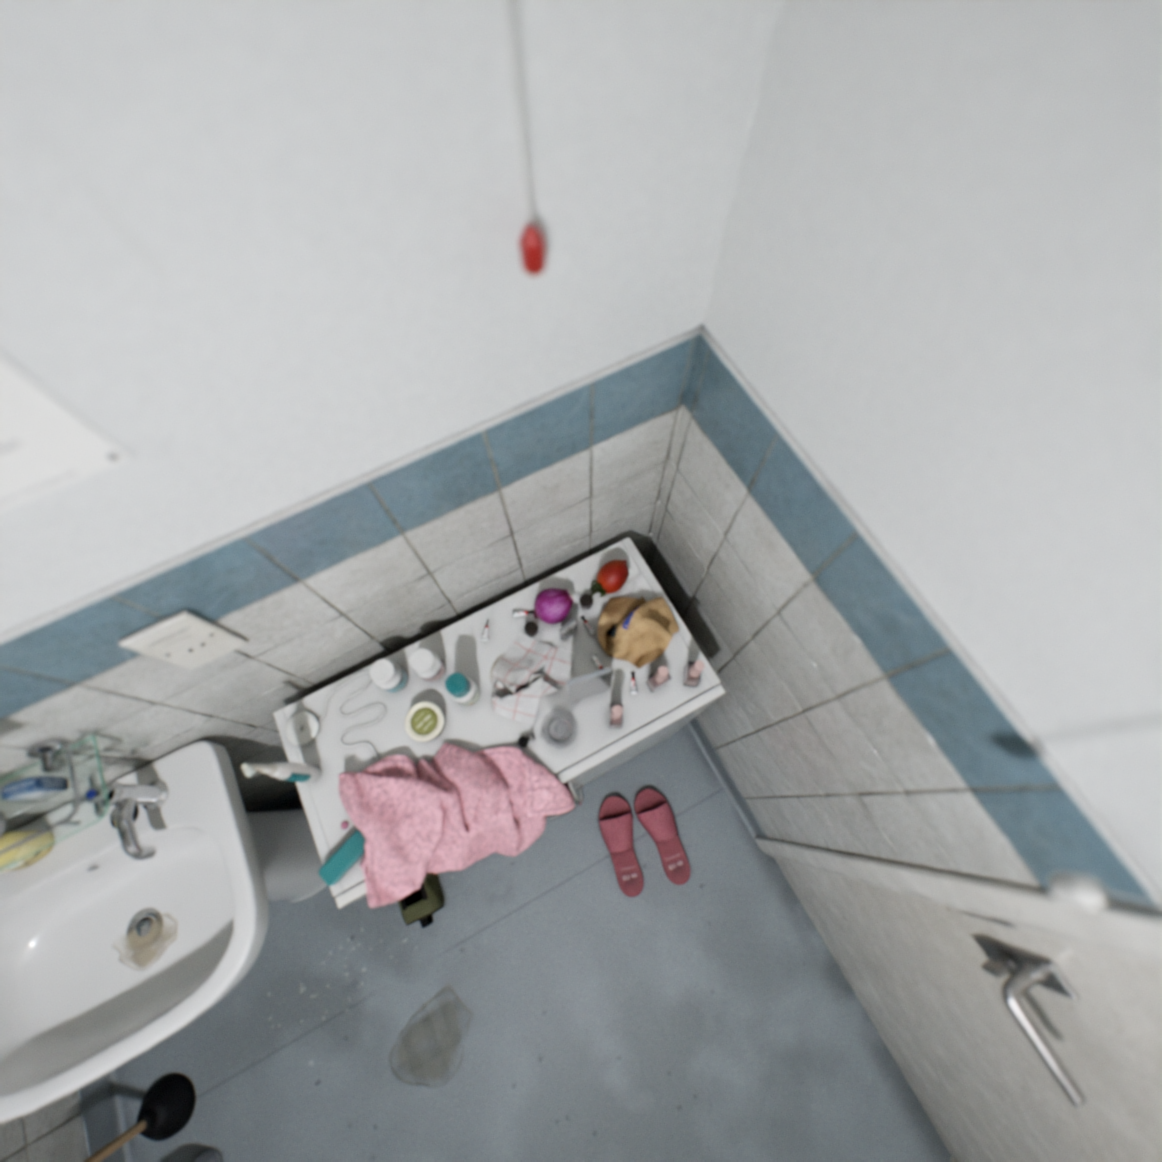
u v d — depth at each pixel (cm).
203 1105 154.1
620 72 44.3
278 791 166.7
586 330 66.6
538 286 57.9
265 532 68.9
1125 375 36.0
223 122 35.5
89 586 63.1
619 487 105.0
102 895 110.8
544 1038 157.6
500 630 113.6
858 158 45.6
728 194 59.6
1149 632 41.8
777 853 157.9
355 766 104.8
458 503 83.8
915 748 75.5
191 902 110.5
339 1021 160.2
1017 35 33.3
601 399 79.0
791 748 115.8
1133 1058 65.5
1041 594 48.5
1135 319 34.3
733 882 170.4
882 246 47.2
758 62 49.0
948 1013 107.0
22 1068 96.4
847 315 53.7
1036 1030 71.3
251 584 76.3
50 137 32.5
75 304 39.9
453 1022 159.3
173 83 33.0
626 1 40.4
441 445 70.6
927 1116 149.5
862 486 62.4
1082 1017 70.7
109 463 51.3
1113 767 49.8
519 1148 149.2
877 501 61.4
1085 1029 71.2
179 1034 160.0
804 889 157.3
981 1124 117.3
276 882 146.4
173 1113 149.0
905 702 72.8
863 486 62.3
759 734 129.7
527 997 161.2
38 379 42.8
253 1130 151.9
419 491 76.7
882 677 75.3
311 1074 156.0
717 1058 155.1
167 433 51.8
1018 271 38.9
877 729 82.0
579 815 178.2
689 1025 157.9
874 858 103.2
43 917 107.8
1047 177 35.0
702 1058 155.1
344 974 164.3
